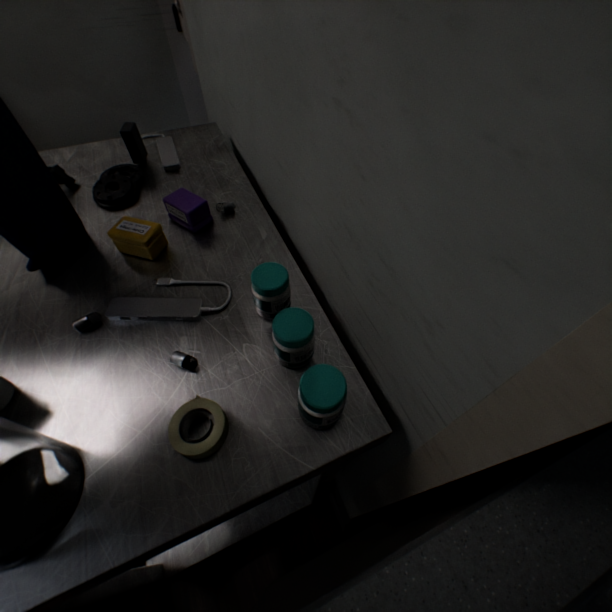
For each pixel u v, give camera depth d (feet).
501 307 0.610
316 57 0.944
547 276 0.508
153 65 4.855
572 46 0.388
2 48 4.115
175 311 1.327
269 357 1.248
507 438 0.702
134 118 5.262
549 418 0.584
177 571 2.507
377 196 0.880
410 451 1.222
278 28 1.117
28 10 3.970
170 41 4.729
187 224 1.647
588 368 0.489
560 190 0.451
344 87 0.860
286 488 1.053
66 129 5.006
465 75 0.528
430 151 0.651
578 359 0.499
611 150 0.385
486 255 0.604
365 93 0.785
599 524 0.836
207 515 0.937
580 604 0.674
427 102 0.618
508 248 0.556
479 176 0.564
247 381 1.187
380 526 2.439
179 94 5.267
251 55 1.464
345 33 0.783
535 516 0.843
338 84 0.882
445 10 0.524
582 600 0.678
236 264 1.541
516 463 1.822
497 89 0.487
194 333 1.305
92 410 1.110
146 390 1.157
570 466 0.918
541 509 0.853
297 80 1.109
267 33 1.218
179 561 2.544
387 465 1.525
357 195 0.979
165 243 1.583
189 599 2.893
